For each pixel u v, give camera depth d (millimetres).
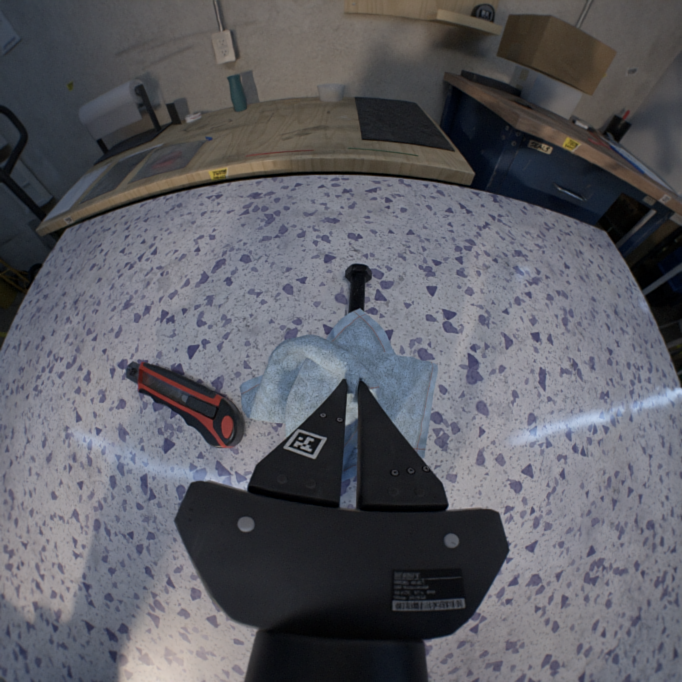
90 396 238
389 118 533
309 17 401
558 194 463
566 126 346
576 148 304
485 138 509
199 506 66
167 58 448
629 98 340
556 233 365
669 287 999
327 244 332
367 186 396
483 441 218
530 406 230
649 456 171
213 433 206
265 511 70
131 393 243
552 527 163
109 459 205
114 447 212
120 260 344
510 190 503
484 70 489
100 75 412
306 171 449
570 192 443
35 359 260
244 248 334
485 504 189
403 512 82
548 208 517
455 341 268
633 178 294
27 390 233
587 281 313
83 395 238
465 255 325
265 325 280
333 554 58
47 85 350
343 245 331
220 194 402
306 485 87
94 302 306
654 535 119
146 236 365
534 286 303
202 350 268
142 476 201
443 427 228
